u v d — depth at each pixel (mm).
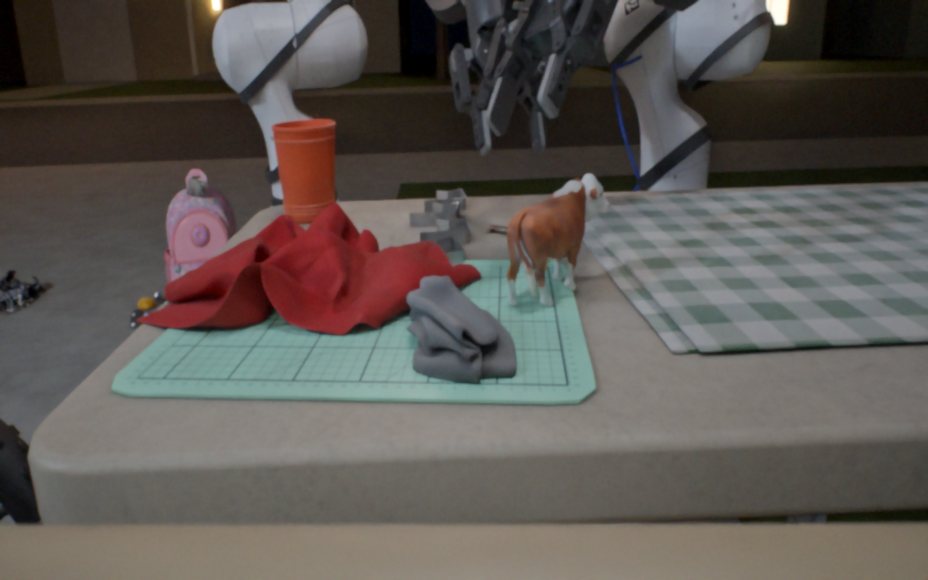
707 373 447
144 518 383
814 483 386
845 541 69
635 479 383
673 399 417
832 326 499
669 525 74
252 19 985
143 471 375
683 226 760
